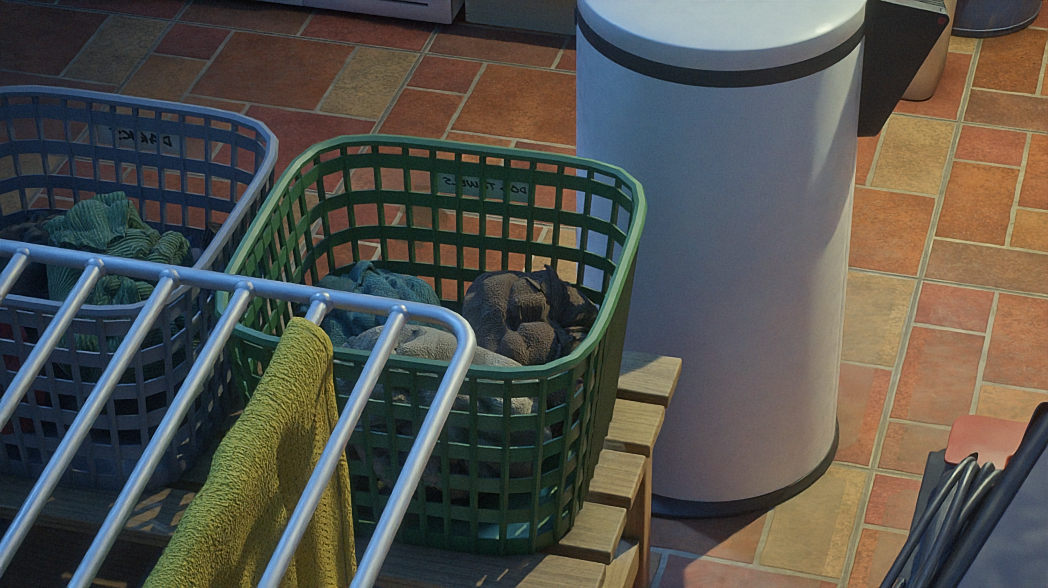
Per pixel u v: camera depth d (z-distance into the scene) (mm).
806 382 3067
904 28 2859
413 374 2383
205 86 4027
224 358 2667
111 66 4084
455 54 4101
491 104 3968
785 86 2776
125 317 2454
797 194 2875
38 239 2697
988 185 3754
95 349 2532
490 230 3672
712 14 2779
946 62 4058
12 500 2623
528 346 2583
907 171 3789
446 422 2421
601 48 2824
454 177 2723
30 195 3768
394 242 3649
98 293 2559
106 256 2023
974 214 3689
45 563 2924
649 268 2939
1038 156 3819
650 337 2999
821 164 2874
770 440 3085
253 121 2735
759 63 2747
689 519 3130
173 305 2489
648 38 2758
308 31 4171
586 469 2557
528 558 2537
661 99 2794
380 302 1966
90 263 2016
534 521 2504
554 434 2589
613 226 2675
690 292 2937
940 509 2366
